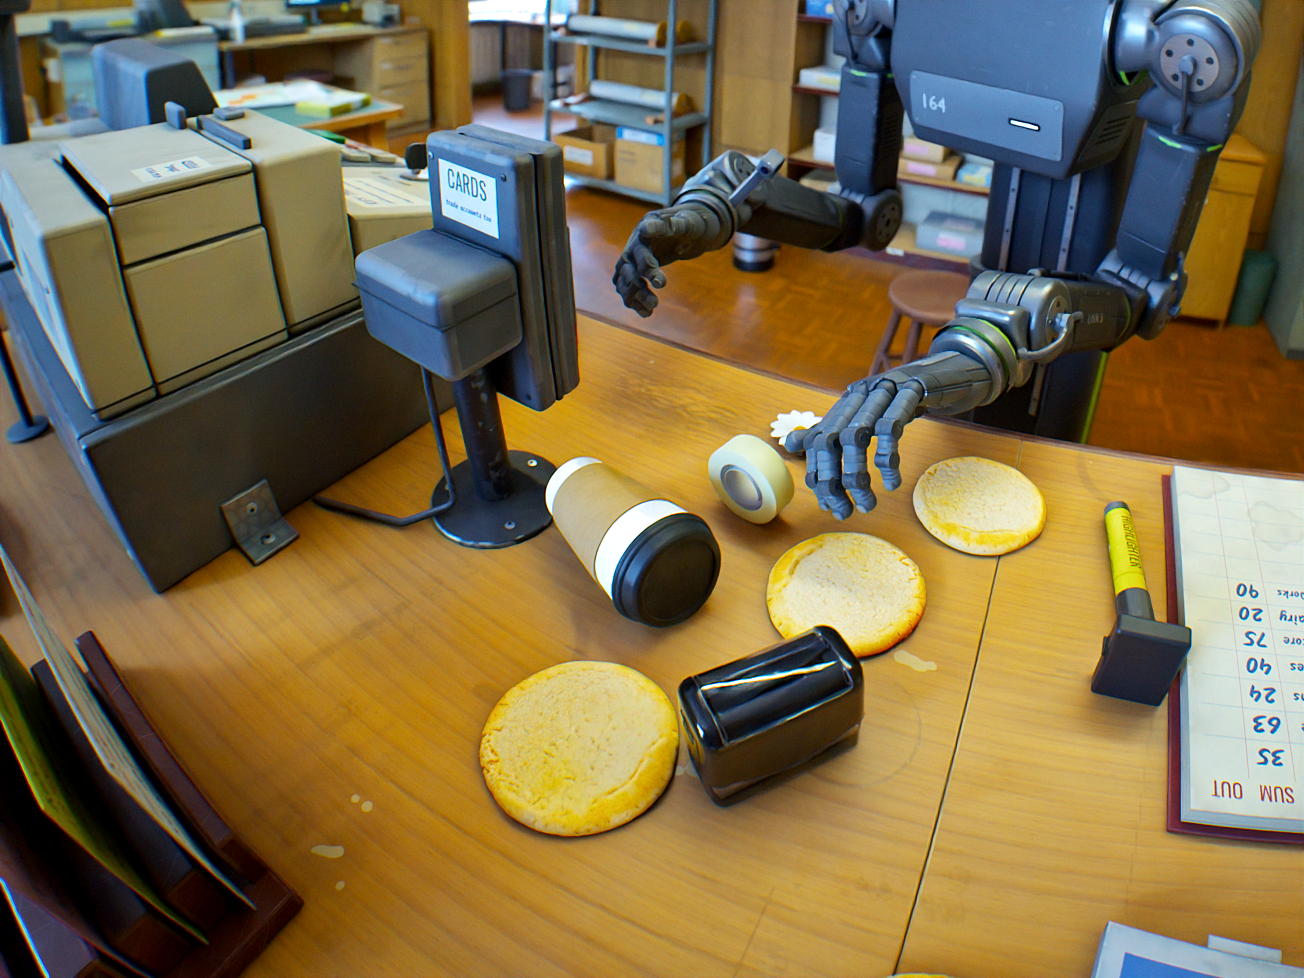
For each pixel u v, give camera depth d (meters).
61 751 0.079
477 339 0.277
